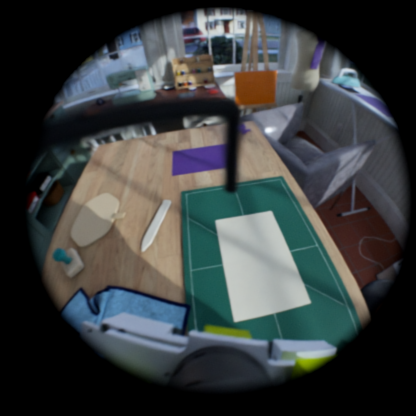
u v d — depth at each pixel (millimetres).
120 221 421
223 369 60
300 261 329
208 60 1560
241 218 403
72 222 427
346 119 1622
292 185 469
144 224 412
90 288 314
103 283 321
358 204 1502
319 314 265
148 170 549
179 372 65
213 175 514
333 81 1206
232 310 281
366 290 476
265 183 475
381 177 1350
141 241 382
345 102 1573
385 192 1330
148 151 623
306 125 2319
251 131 675
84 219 424
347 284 294
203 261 342
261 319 269
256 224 390
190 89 1533
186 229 393
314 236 362
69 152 1694
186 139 661
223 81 1782
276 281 308
